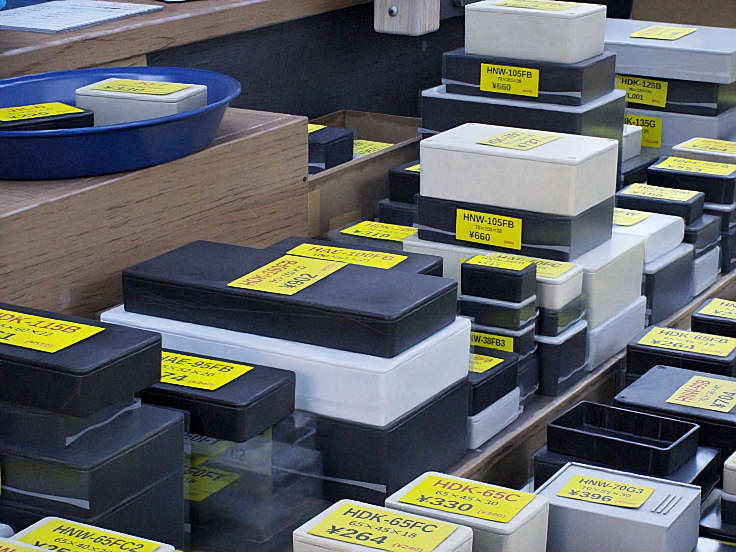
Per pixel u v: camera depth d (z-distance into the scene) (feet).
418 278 3.163
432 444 3.124
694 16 5.871
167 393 2.841
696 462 3.195
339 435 3.006
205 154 3.544
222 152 3.594
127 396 2.664
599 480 3.032
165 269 3.202
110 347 2.654
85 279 3.268
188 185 3.508
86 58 3.936
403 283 3.133
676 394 3.396
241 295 3.080
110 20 4.104
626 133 4.666
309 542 2.568
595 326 3.695
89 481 2.585
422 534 2.577
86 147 3.264
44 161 3.253
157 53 4.181
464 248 3.781
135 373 2.671
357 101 5.018
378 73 5.098
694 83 4.842
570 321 3.573
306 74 4.763
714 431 3.292
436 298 3.087
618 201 4.243
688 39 4.919
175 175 3.466
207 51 4.354
